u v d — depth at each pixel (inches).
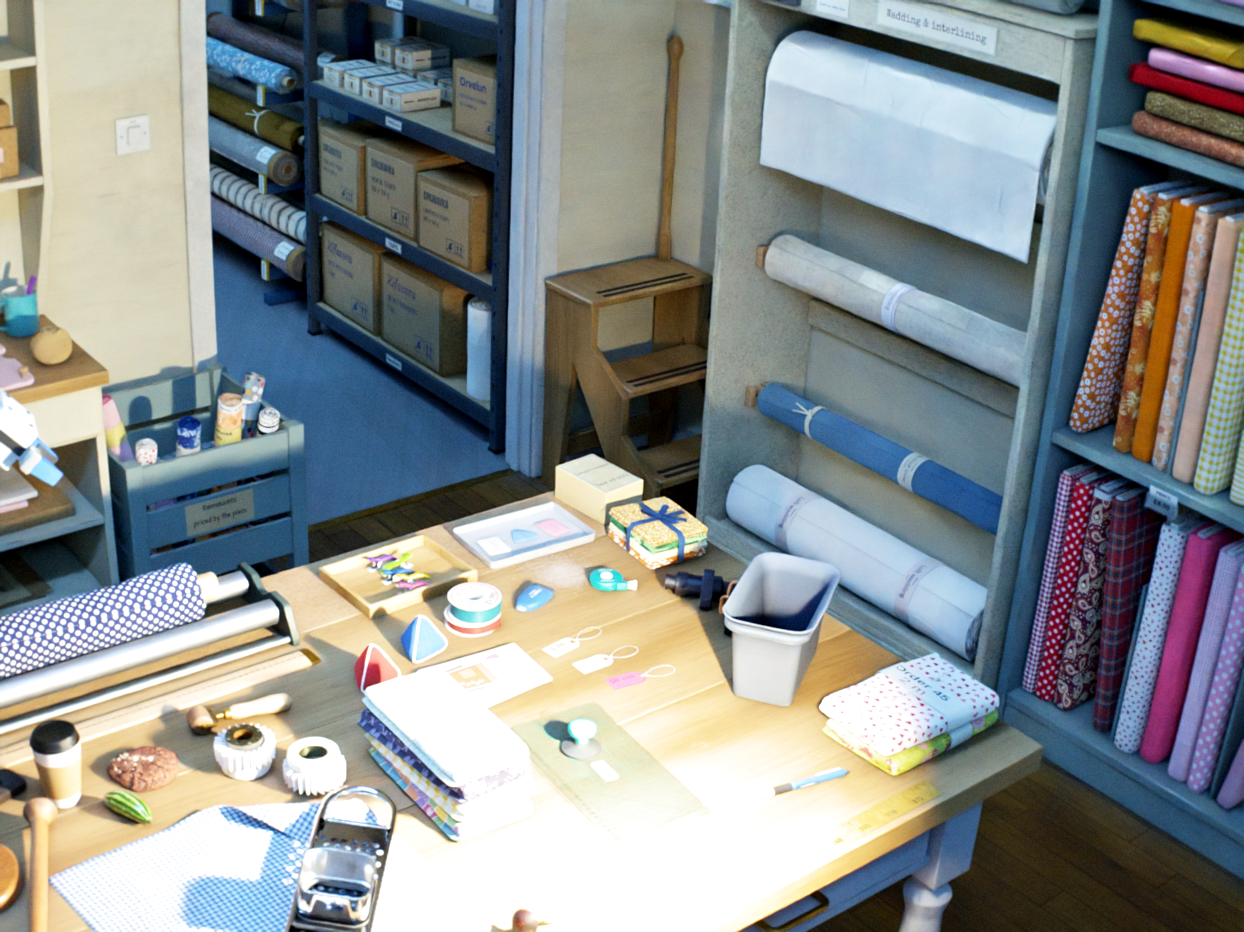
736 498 175.06
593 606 102.38
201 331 161.72
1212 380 127.65
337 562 103.91
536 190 181.86
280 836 80.64
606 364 180.57
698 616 101.88
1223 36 120.87
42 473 71.89
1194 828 136.92
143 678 92.47
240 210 256.78
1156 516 141.13
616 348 197.93
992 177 138.30
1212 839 135.54
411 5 193.77
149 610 91.94
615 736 90.09
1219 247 123.44
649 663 96.86
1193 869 135.02
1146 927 128.25
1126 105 129.93
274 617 96.32
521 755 82.27
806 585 97.34
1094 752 144.05
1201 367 127.44
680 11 183.30
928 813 85.41
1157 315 130.06
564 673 95.48
